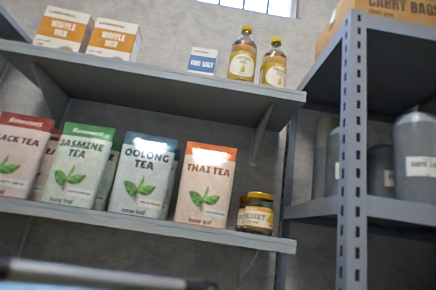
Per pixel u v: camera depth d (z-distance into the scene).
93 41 0.868
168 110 0.988
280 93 0.790
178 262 0.899
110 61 0.771
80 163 0.736
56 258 0.871
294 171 1.016
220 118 0.991
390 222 0.845
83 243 0.890
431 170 0.603
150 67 0.776
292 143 1.030
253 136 1.023
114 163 0.870
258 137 0.952
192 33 1.137
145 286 0.286
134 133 0.803
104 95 0.943
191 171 0.767
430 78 0.839
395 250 0.971
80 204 0.710
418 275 0.954
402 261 0.962
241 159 1.011
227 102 0.861
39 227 0.891
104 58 0.772
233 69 0.883
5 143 0.742
